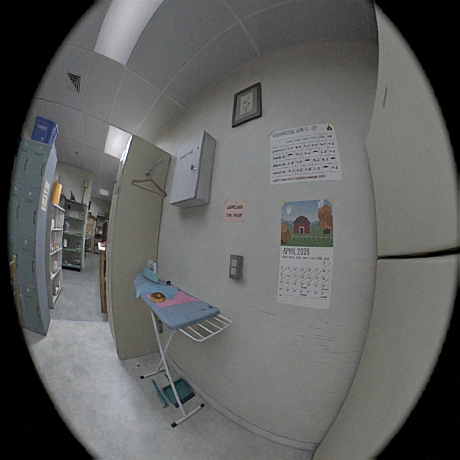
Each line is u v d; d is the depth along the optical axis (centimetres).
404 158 15.1
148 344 126.2
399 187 20.4
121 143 210.2
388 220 29.6
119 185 107.6
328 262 56.7
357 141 49.9
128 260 117.4
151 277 108.3
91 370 53.3
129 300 114.6
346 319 47.1
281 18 52.3
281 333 65.1
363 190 48.4
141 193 129.6
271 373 63.6
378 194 37.4
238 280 84.4
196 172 96.5
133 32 46.3
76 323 88.2
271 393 60.6
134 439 26.5
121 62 70.5
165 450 31.1
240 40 79.9
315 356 52.3
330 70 56.7
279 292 69.1
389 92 12.4
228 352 81.9
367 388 19.2
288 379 57.4
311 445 32.4
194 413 71.4
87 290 184.0
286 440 43.6
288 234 70.1
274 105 82.2
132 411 48.0
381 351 20.4
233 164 97.1
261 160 84.2
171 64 98.4
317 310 56.6
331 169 59.0
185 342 107.8
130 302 115.3
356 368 37.1
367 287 43.2
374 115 27.0
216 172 106.1
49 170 48.6
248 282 80.4
